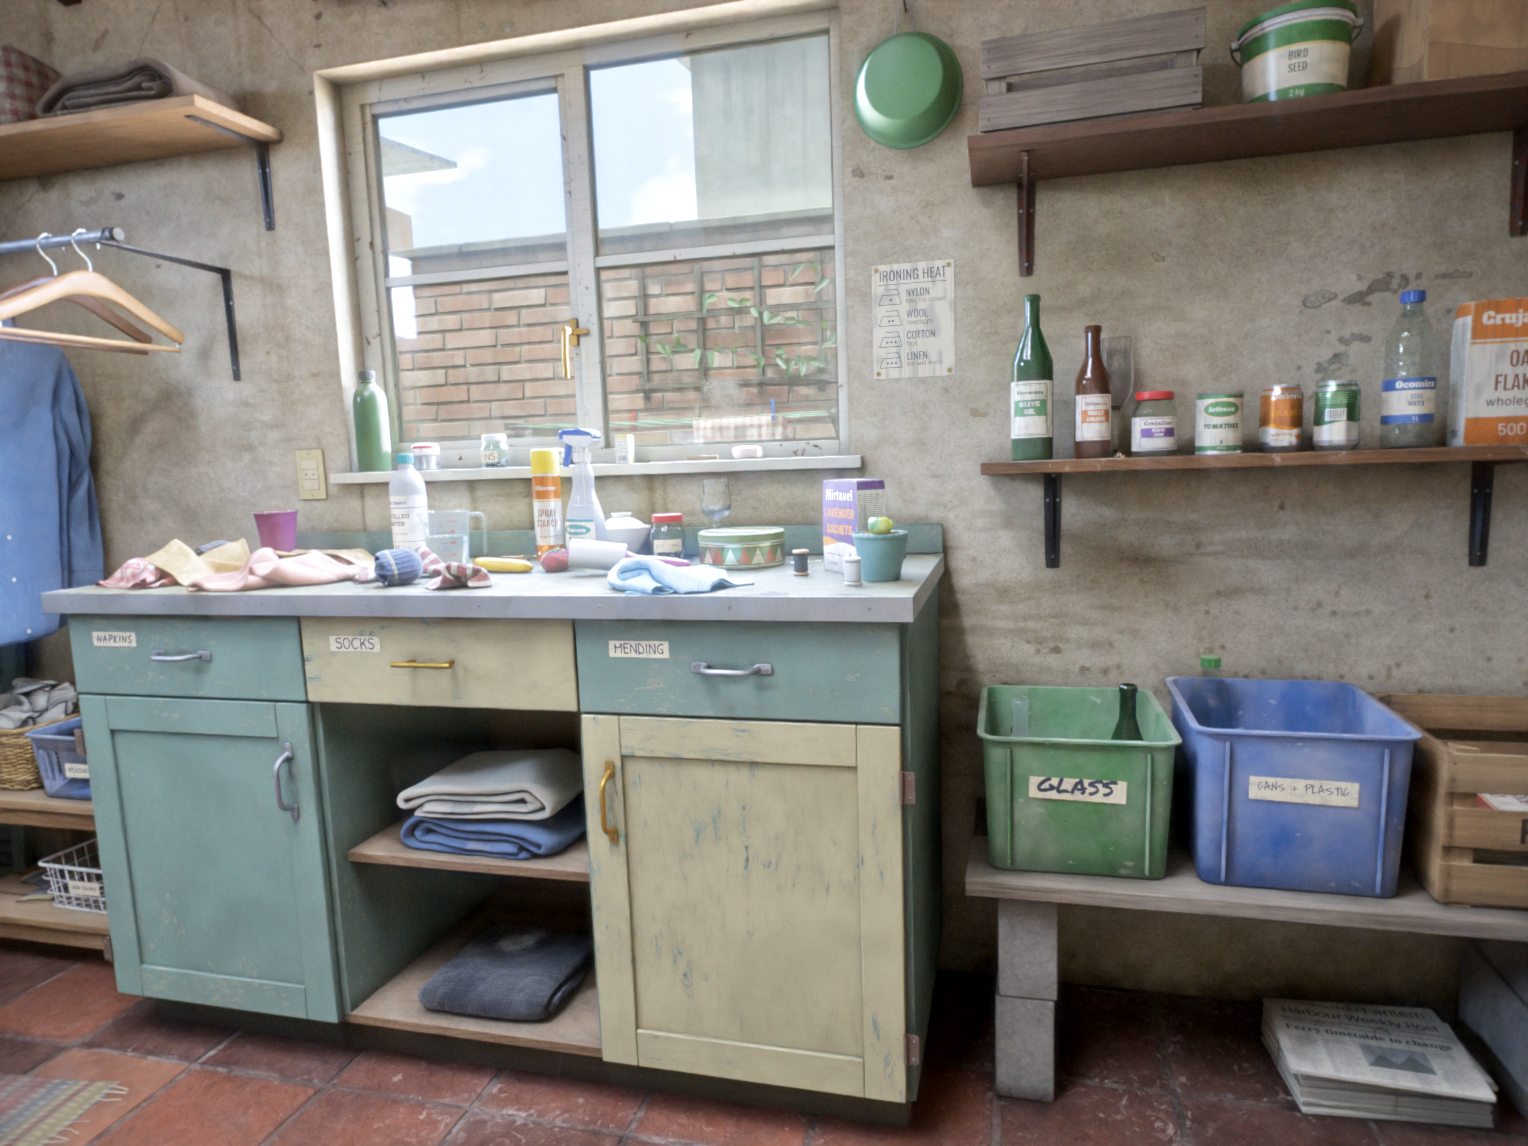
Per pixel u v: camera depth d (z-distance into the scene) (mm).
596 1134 1572
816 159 5219
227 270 2253
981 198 1805
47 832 2653
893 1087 1475
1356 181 1646
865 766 1416
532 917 2104
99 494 2444
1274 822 1472
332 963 1729
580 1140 1559
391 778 1872
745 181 5334
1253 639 1788
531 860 1678
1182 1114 1574
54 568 2266
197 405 2329
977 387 1854
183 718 1737
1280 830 1472
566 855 1694
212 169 2228
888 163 1840
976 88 1781
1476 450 1492
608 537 1921
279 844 1728
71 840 2567
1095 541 1836
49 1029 1929
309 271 2198
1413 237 1636
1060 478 1836
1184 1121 1557
